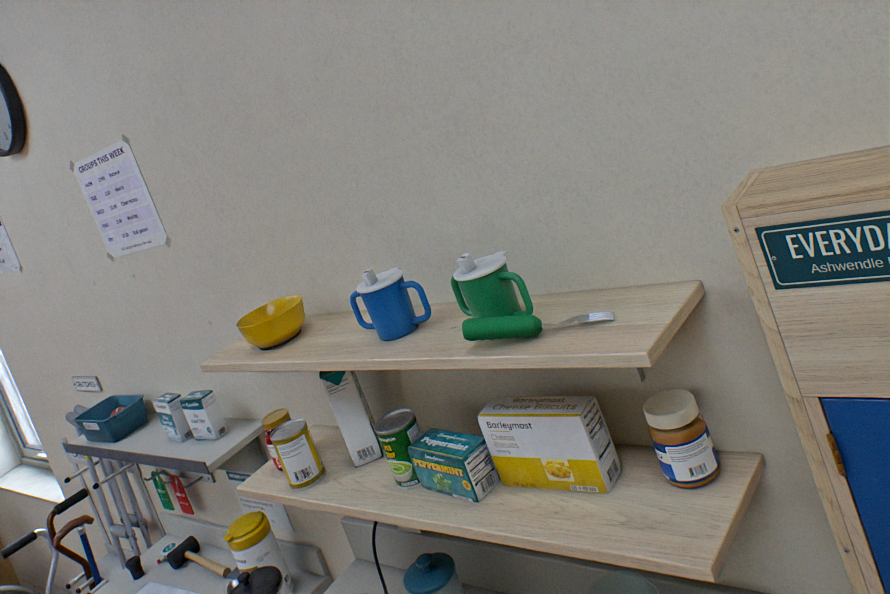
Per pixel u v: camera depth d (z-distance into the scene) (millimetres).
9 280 2676
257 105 1555
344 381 1479
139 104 1826
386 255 1450
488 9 1151
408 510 1280
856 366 844
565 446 1146
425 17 1228
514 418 1188
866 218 791
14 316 2749
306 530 1933
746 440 1099
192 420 1912
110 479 2429
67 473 2894
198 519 2304
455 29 1199
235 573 2054
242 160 1641
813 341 866
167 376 2153
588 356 973
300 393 1767
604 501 1113
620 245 1132
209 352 1969
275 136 1549
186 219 1848
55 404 2757
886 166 812
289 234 1616
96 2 1809
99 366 2420
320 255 1573
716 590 1190
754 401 1073
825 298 843
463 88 1224
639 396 1190
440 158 1297
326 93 1421
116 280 2172
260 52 1501
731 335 1065
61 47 1974
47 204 2304
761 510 1117
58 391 2701
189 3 1593
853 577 920
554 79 1117
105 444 2161
